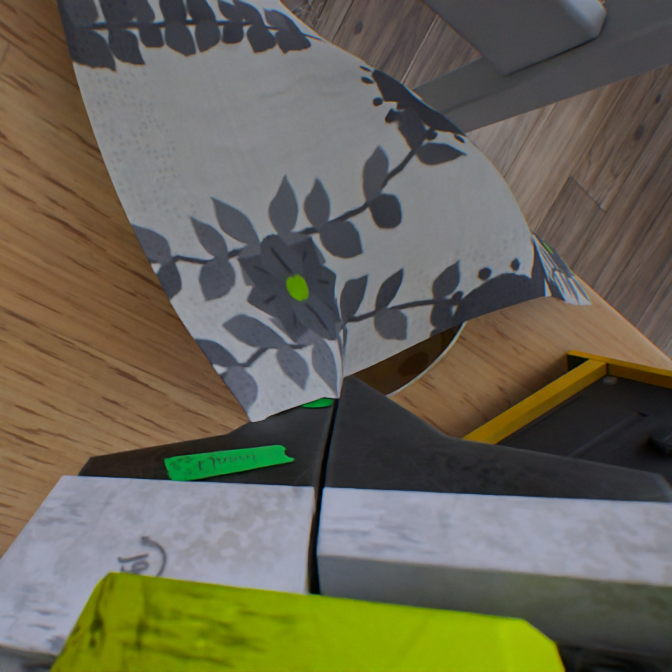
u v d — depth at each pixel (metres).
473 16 0.266
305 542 0.058
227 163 0.117
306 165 0.119
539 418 0.193
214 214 0.113
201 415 0.167
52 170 0.132
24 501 0.157
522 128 1.044
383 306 0.125
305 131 0.119
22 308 0.140
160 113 0.112
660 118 1.151
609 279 1.256
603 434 0.176
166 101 0.113
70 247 0.139
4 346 0.141
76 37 0.105
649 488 0.058
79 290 0.143
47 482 0.157
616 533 0.051
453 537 0.055
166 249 0.106
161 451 0.085
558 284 0.161
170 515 0.066
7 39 0.120
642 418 0.175
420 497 0.060
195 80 0.117
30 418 0.150
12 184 0.130
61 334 0.145
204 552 0.060
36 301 0.140
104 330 0.148
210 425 0.169
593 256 1.215
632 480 0.060
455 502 0.059
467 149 0.113
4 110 0.124
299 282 0.116
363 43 0.889
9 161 0.128
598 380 0.198
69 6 0.105
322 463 0.076
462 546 0.053
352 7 0.865
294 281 0.115
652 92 1.122
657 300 1.335
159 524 0.065
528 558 0.051
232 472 0.075
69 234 0.138
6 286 0.137
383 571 0.055
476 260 0.117
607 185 1.162
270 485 0.071
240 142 0.118
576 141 1.097
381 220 0.119
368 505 0.061
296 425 0.091
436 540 0.055
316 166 0.119
